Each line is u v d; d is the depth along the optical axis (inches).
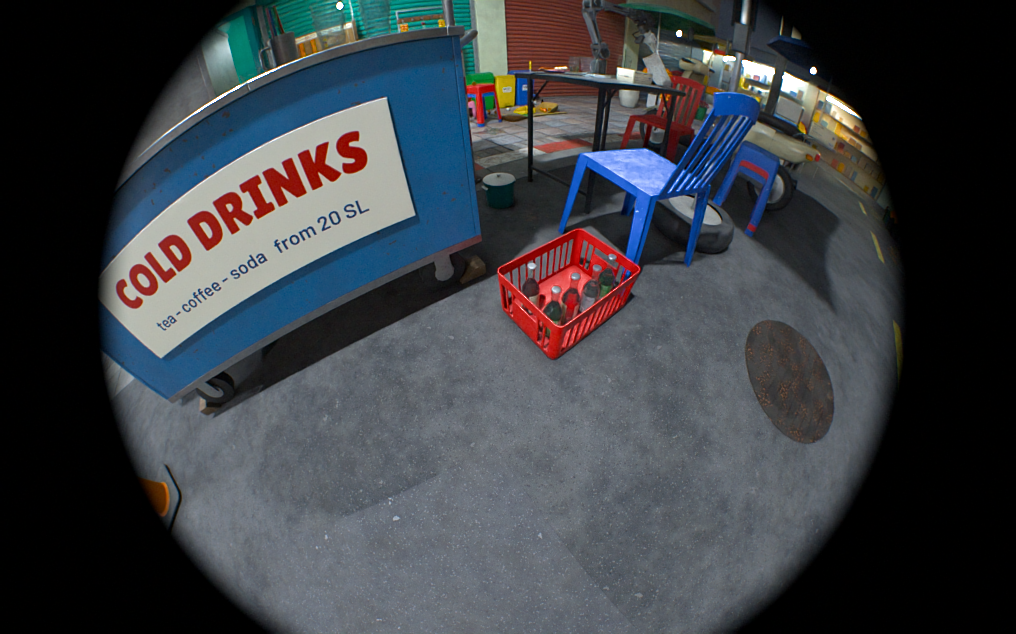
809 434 22.02
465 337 37.81
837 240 54.89
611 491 23.91
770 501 18.49
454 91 21.93
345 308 42.36
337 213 23.88
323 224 23.68
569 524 22.11
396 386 33.25
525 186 66.20
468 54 121.97
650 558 18.32
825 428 21.56
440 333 38.41
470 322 39.43
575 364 34.30
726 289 41.23
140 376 15.31
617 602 15.67
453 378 33.85
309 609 13.61
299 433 28.42
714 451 24.67
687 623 11.88
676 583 15.68
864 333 29.92
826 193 90.24
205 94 9.26
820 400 24.60
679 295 40.85
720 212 49.04
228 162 14.25
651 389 31.12
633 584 16.74
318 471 25.45
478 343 37.09
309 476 24.88
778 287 40.93
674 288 41.90
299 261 24.37
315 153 18.87
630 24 139.06
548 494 24.41
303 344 37.79
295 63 12.47
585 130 104.48
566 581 18.05
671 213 47.83
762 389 28.35
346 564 18.52
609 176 35.49
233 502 20.35
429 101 21.50
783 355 31.11
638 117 63.11
